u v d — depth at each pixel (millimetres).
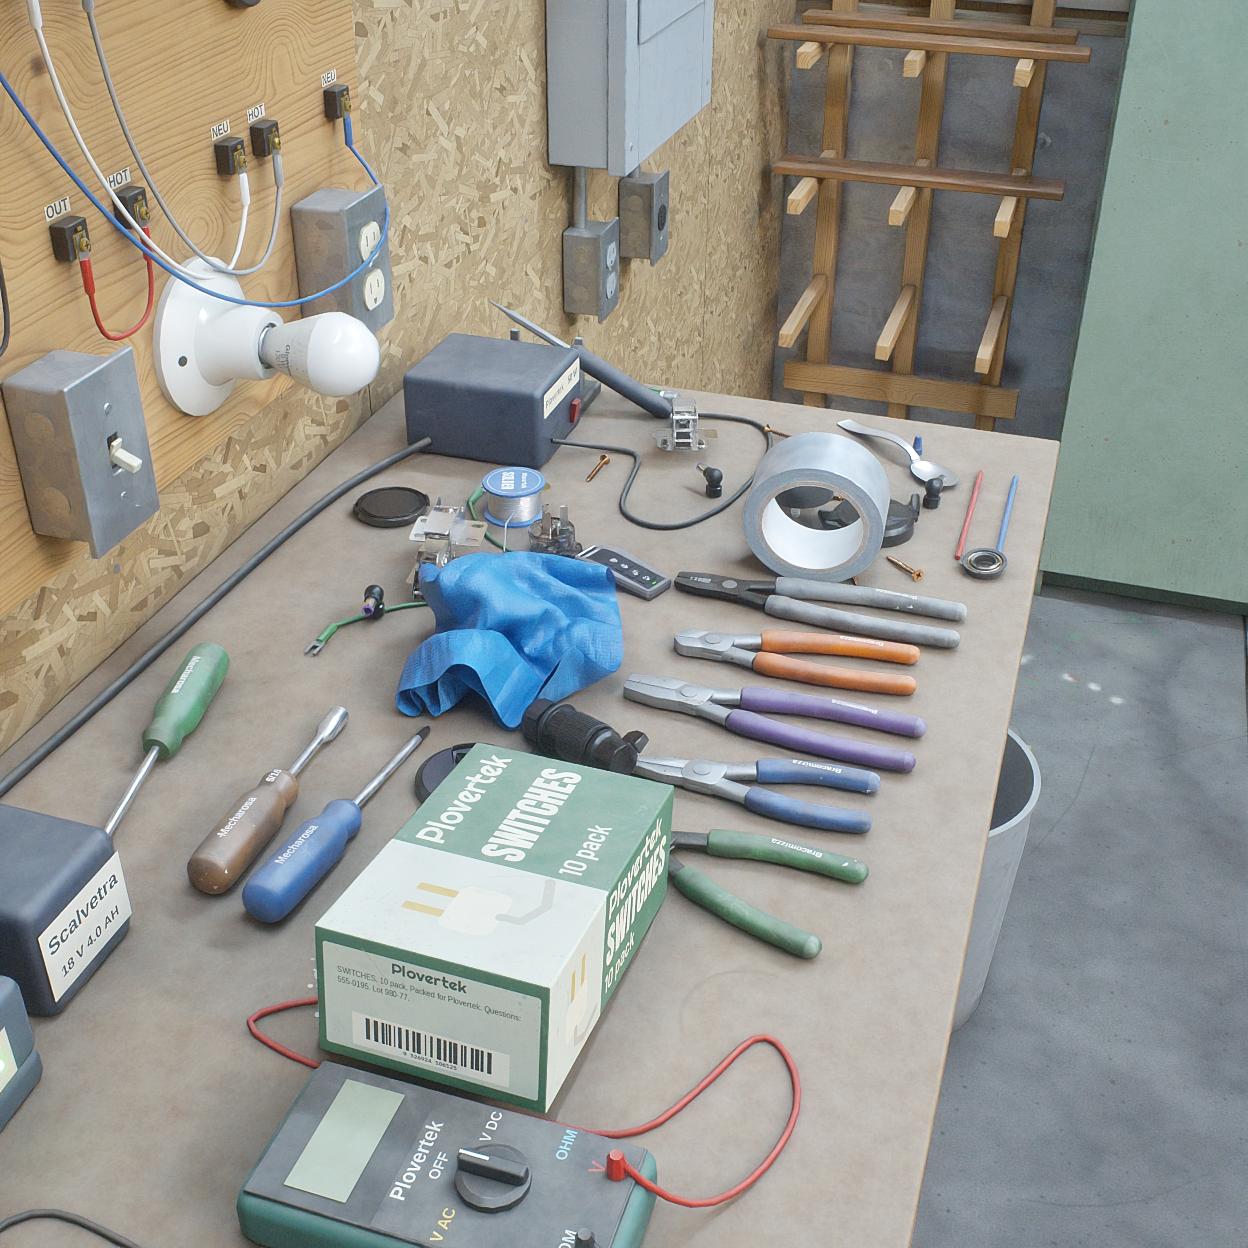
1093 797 2375
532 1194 664
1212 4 2269
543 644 1056
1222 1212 1739
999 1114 1857
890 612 1140
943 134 2918
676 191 2305
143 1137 733
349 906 730
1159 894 2189
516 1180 658
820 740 984
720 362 2782
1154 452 2652
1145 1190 1764
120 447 934
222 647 1094
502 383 1307
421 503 1264
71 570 1030
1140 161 2415
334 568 1189
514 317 1419
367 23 1293
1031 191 2669
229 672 1067
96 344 981
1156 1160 1800
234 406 1157
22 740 999
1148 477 2679
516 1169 658
